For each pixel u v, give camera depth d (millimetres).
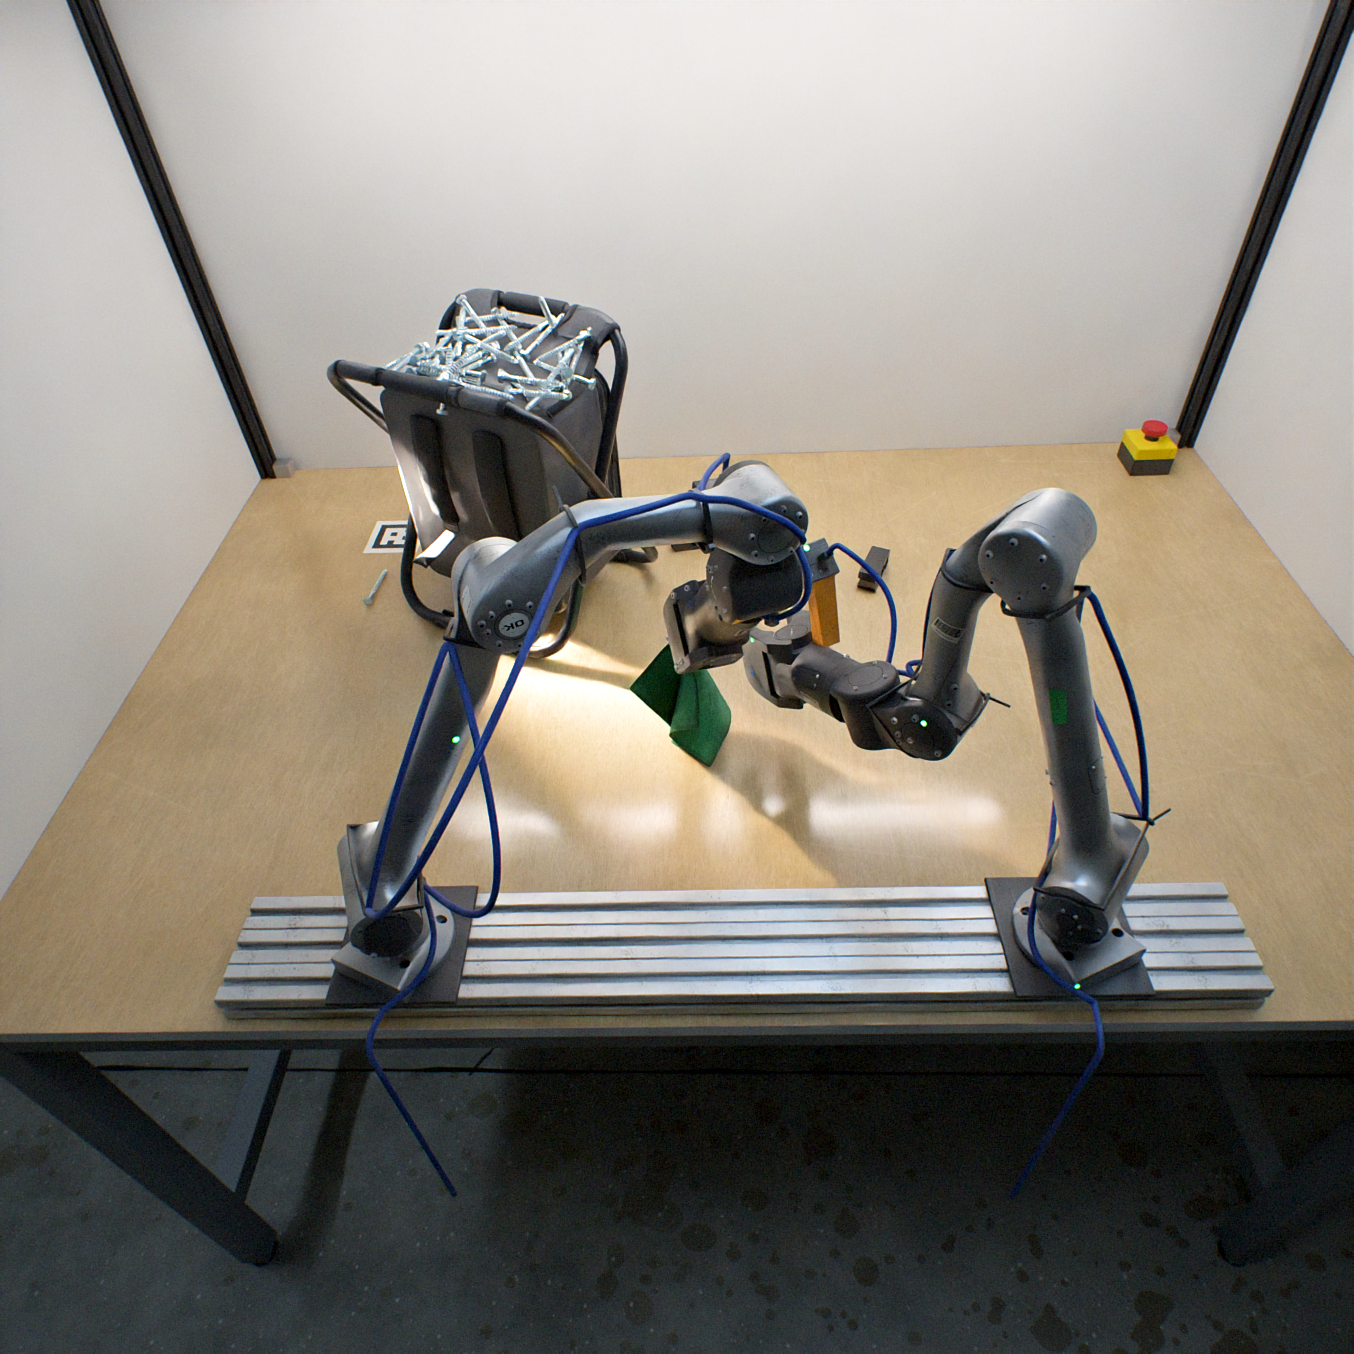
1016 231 1442
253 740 1248
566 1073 1807
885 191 1405
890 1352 1464
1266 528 1454
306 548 1566
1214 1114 1697
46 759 1159
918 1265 1547
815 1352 1469
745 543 748
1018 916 940
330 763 1211
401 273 1499
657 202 1420
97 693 1258
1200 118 1332
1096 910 815
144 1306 1558
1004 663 1288
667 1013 940
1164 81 1301
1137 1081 1746
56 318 1196
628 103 1329
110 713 1285
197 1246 1619
